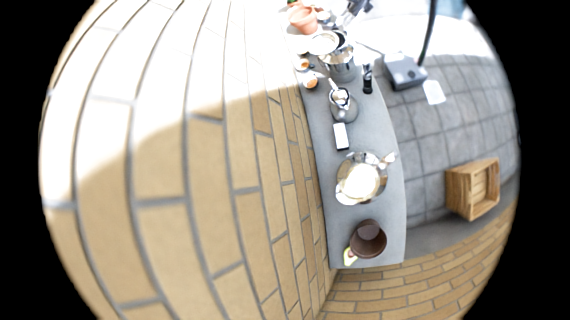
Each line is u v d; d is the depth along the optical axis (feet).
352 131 1.776
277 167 1.196
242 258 0.692
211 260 0.532
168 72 0.508
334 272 2.035
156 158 0.446
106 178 0.256
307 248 1.339
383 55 3.169
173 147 0.519
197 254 0.497
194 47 0.656
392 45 2.948
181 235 0.463
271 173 1.085
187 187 0.553
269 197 1.005
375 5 2.453
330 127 1.930
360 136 1.721
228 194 0.726
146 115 0.420
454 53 1.531
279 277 0.880
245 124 0.950
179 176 0.521
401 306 0.775
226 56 0.901
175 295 0.321
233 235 0.682
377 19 3.040
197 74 0.665
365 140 1.687
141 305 0.177
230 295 0.528
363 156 1.127
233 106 0.883
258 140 1.033
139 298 0.188
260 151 1.028
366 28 3.331
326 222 1.891
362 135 1.708
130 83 0.344
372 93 1.627
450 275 0.595
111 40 0.190
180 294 0.341
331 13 1.859
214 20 0.799
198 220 0.547
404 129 3.009
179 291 0.346
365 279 1.713
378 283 1.475
